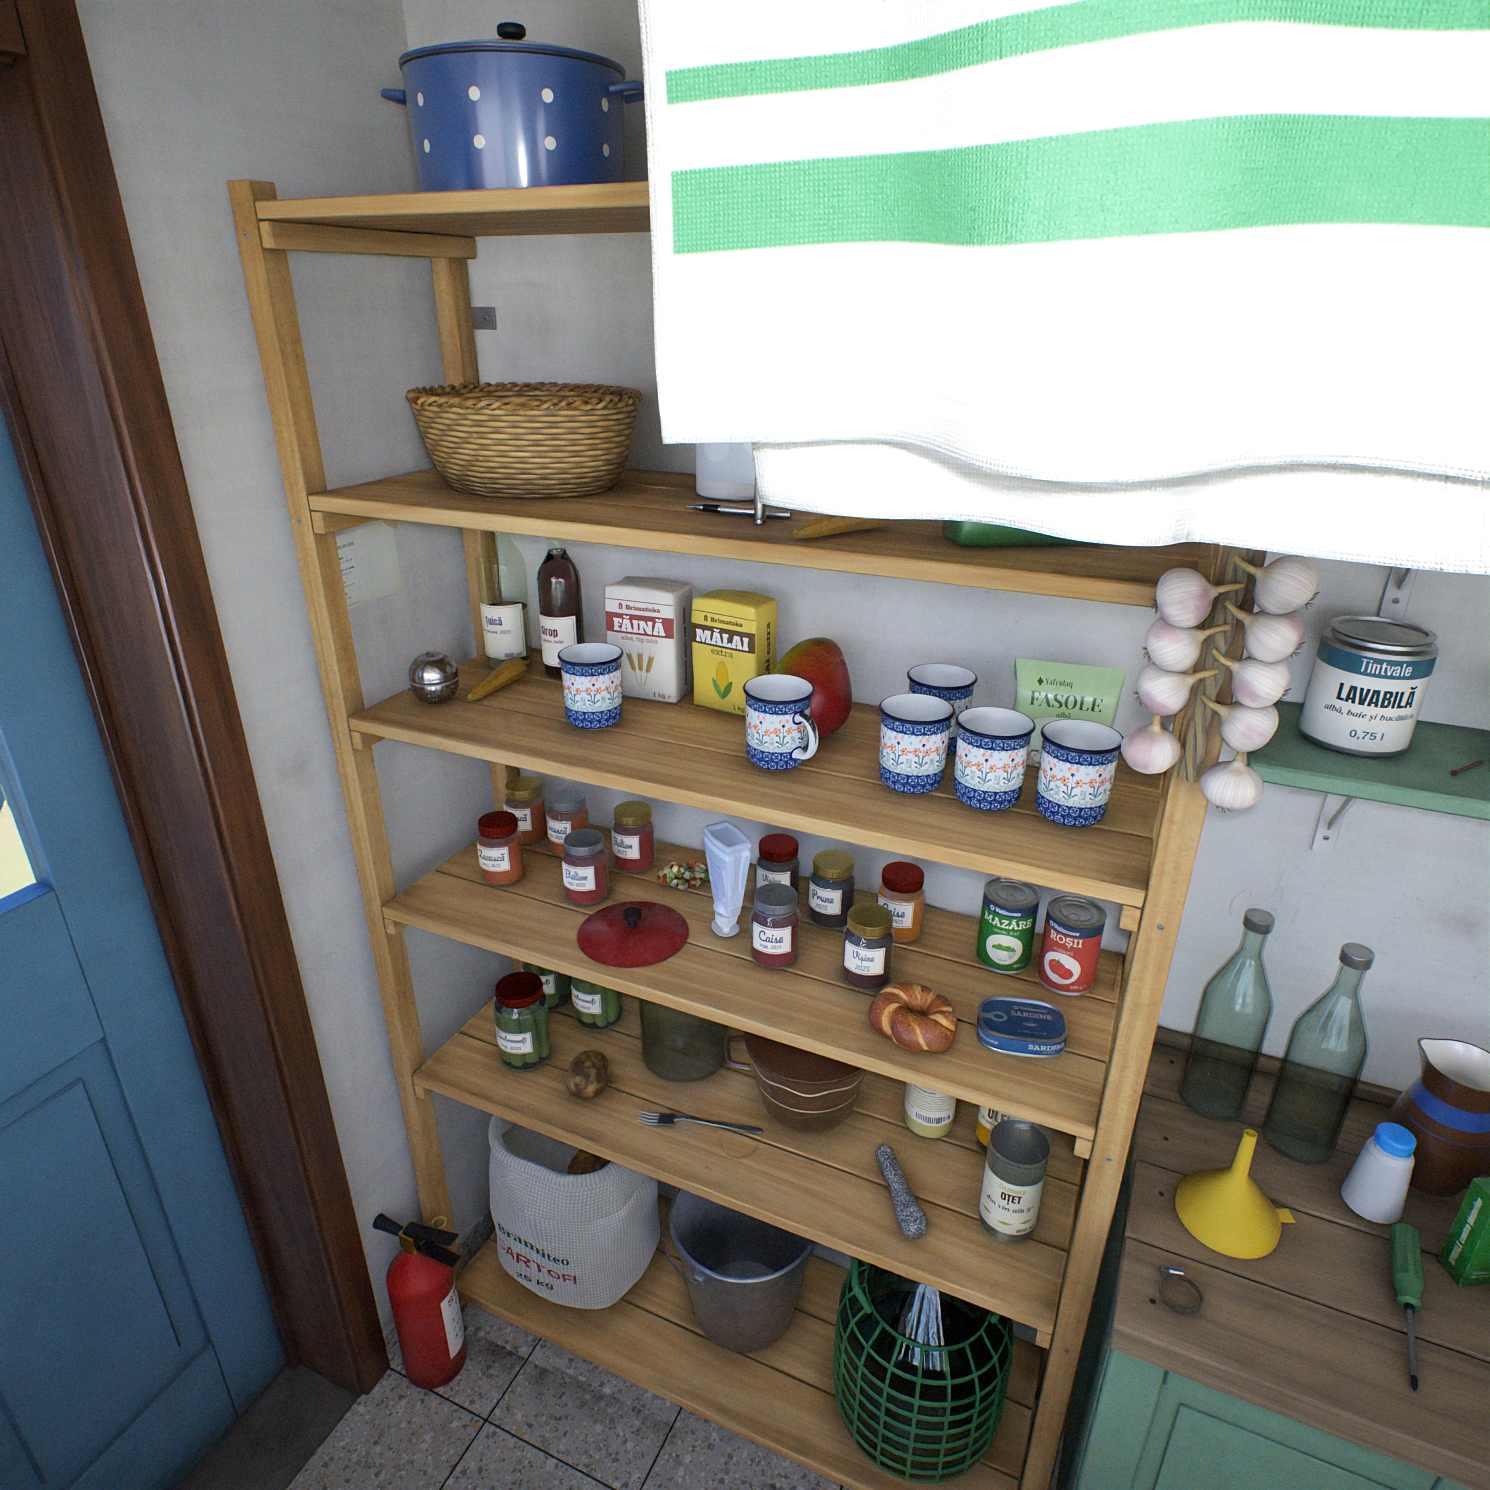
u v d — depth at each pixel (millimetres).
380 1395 1741
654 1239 1816
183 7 1035
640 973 1323
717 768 1194
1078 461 226
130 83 1000
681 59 251
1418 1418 926
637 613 1339
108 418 1038
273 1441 1666
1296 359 223
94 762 1254
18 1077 1238
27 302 1020
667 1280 1838
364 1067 1595
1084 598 866
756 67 246
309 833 1398
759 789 1143
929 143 230
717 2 243
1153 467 225
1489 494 230
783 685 1202
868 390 271
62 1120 1306
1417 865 1171
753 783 1157
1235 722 811
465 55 976
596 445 1164
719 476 1166
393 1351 1799
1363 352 220
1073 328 216
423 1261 1662
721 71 249
